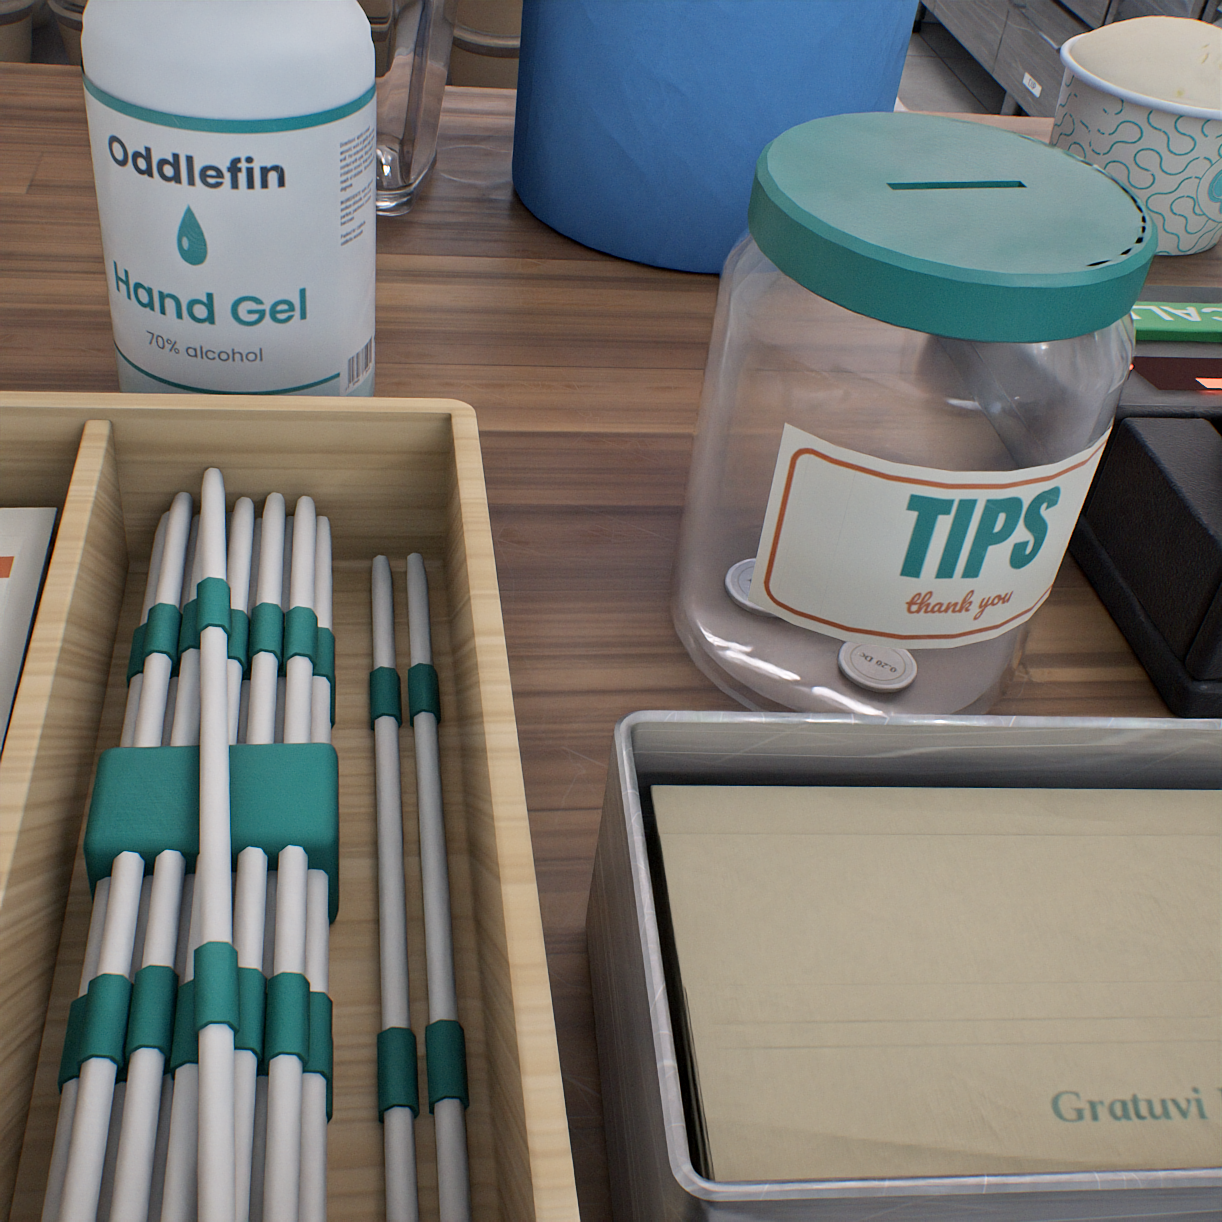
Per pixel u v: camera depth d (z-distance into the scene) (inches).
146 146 13.87
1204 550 14.42
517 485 17.12
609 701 14.38
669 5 19.52
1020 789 11.35
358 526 14.97
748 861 10.43
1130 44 23.26
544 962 9.27
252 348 15.15
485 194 23.41
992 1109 9.04
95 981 9.83
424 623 14.30
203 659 12.01
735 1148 8.65
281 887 10.65
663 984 8.99
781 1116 8.85
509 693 11.18
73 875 11.76
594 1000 11.40
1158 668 15.25
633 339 20.18
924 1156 8.74
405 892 11.98
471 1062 10.81
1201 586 14.47
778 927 9.99
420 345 19.44
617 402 18.82
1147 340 19.06
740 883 10.26
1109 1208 8.38
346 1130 10.28
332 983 11.22
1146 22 23.68
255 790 11.22
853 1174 8.60
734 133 20.47
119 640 13.98
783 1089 8.99
